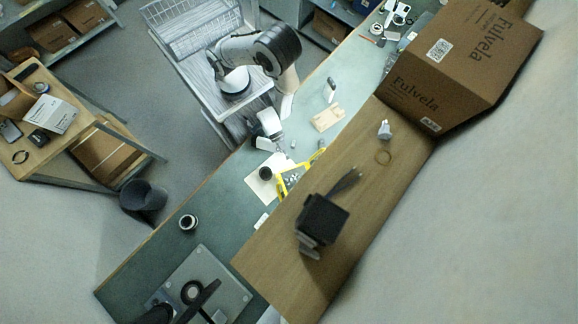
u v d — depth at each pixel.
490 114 0.460
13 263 0.731
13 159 1.072
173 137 1.991
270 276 0.493
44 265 0.805
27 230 0.872
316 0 1.940
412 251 0.357
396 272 0.354
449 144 0.536
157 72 2.215
